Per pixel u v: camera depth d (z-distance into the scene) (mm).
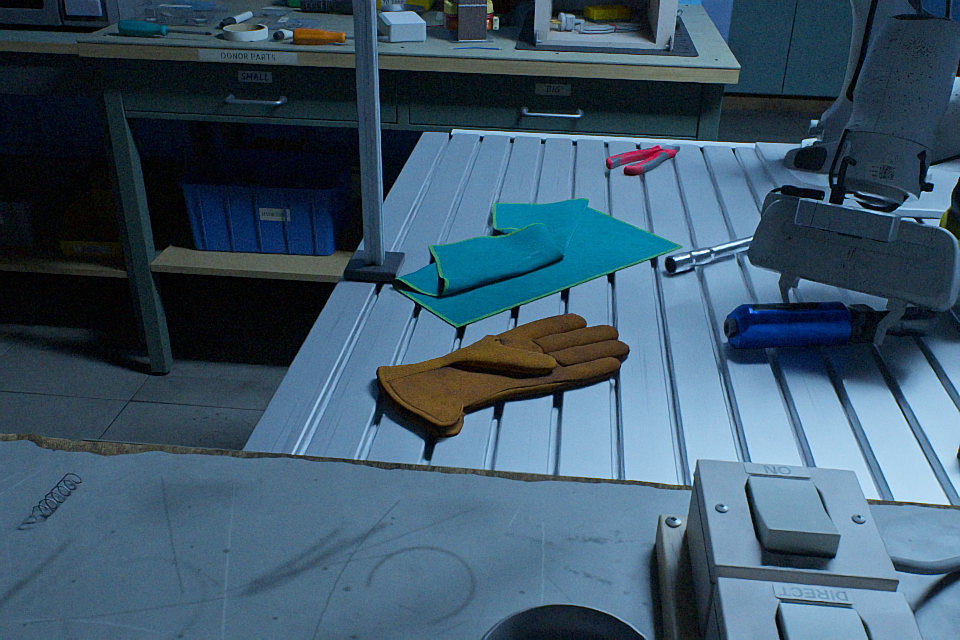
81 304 2564
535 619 410
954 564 455
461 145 1505
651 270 1092
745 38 4278
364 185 1017
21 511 491
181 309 2548
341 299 1008
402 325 958
